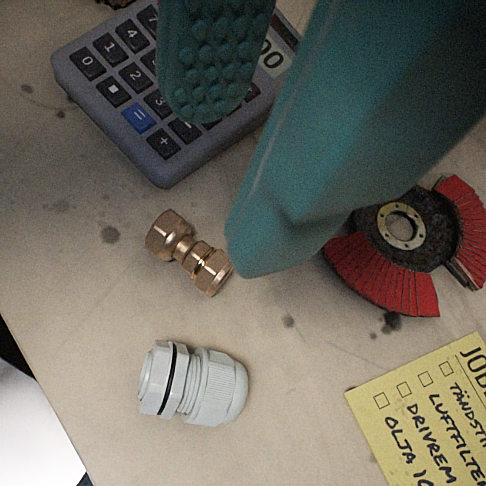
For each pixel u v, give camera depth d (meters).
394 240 0.249
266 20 0.076
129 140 0.220
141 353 0.202
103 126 0.226
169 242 0.198
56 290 0.202
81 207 0.217
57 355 0.194
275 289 0.227
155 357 0.165
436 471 0.215
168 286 0.215
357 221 0.244
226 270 0.197
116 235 0.217
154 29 0.237
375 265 0.231
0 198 0.209
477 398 0.233
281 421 0.207
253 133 0.254
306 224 0.066
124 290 0.209
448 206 0.259
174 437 0.194
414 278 0.234
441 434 0.222
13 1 0.242
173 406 0.169
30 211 0.211
